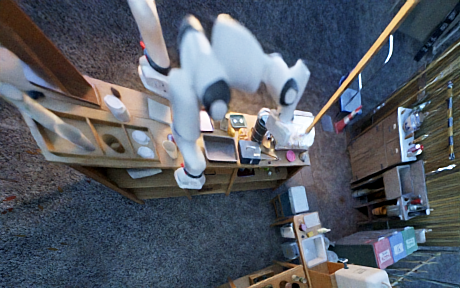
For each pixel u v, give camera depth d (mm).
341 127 2983
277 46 2455
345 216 3089
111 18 1595
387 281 1138
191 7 1920
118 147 815
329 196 2923
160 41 775
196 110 504
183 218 1725
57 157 768
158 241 1606
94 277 1399
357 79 3388
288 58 2553
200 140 1053
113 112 826
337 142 3062
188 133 572
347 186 3166
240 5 2197
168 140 918
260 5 2344
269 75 609
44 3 1434
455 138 2296
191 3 1920
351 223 3177
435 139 2435
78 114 780
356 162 3006
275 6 2453
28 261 1268
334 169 2991
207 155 1064
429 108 2436
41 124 757
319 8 2881
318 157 2804
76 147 791
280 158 1363
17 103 657
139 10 658
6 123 1294
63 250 1336
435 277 4722
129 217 1517
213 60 429
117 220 1478
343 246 2406
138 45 1662
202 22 1960
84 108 820
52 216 1327
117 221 1475
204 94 442
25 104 662
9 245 1241
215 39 407
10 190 1261
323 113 1394
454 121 2287
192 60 424
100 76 1515
